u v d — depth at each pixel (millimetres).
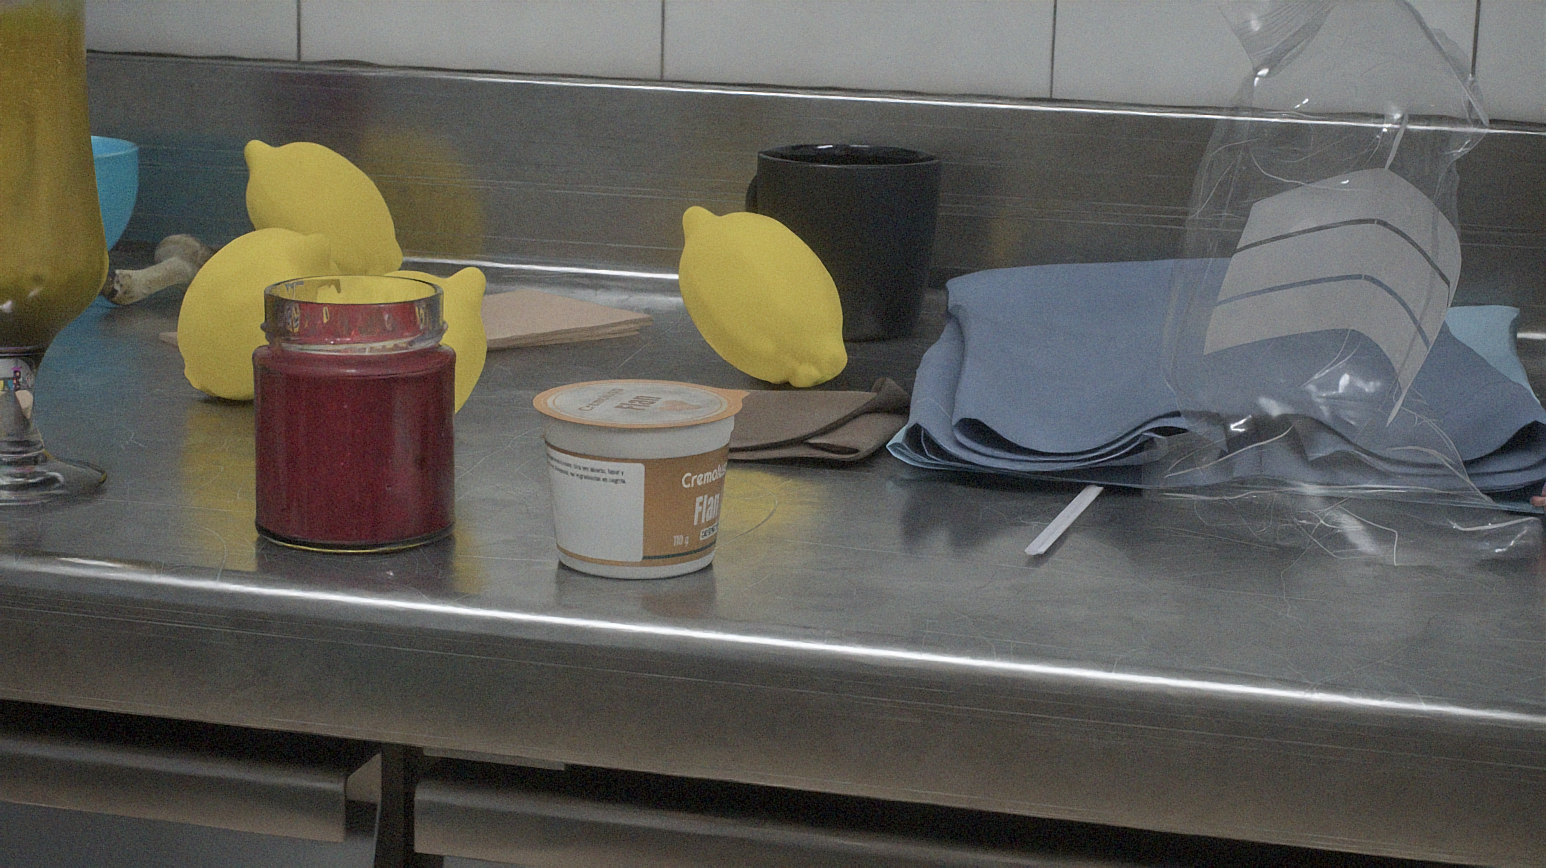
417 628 879
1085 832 872
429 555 926
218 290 1115
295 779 915
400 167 1483
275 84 1492
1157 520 998
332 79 1483
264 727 900
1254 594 905
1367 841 814
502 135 1465
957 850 862
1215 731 819
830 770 852
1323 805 815
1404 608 894
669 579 905
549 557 928
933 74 1417
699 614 866
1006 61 1406
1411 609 893
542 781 905
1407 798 808
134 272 1365
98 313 1344
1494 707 801
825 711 849
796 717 852
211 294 1117
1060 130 1389
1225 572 932
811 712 850
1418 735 803
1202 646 846
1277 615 882
